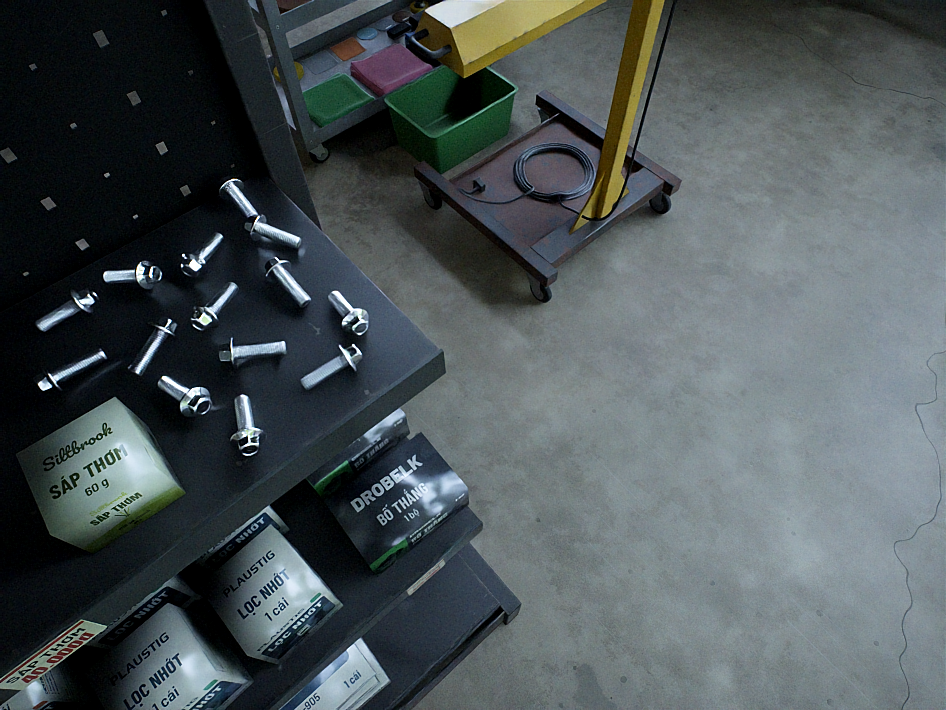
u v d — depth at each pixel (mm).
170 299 539
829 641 1230
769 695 1182
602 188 1566
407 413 1509
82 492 396
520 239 1657
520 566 1315
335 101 1963
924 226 1803
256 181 615
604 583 1294
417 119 2021
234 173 605
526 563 1318
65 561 422
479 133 1925
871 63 2215
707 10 2408
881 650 1220
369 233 1821
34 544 429
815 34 2314
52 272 546
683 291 1692
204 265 539
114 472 403
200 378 497
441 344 1613
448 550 781
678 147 1997
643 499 1387
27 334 522
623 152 1478
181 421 477
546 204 1724
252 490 443
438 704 1182
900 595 1273
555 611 1267
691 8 2417
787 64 2220
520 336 1622
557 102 1914
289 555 667
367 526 738
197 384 494
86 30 443
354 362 486
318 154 1936
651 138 2022
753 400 1514
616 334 1621
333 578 769
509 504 1386
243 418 461
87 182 515
